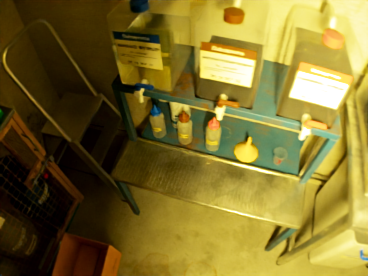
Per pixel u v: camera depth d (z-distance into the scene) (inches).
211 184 42.58
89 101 53.23
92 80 57.24
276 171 42.99
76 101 53.50
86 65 53.61
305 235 54.48
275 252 52.97
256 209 39.61
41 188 50.69
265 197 40.72
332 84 24.77
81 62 53.28
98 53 49.55
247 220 57.95
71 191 57.09
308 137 49.42
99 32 44.89
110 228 58.28
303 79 25.81
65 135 45.99
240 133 49.58
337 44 22.06
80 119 50.43
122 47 30.61
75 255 52.86
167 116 52.80
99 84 57.65
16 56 49.30
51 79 62.06
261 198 40.67
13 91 51.28
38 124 62.30
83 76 49.89
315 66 23.95
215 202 40.81
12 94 51.21
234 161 44.60
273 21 33.18
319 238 32.46
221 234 56.46
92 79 56.95
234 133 49.65
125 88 36.54
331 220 42.60
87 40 47.40
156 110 44.85
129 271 52.31
